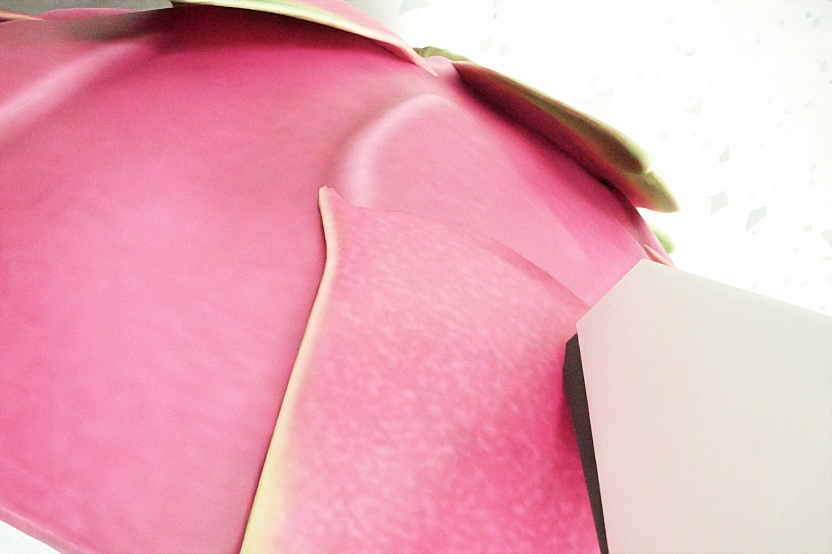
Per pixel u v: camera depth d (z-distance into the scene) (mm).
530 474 82
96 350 81
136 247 85
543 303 90
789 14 163
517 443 82
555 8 154
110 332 82
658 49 160
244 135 94
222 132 93
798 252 181
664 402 73
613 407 77
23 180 88
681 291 80
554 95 159
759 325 70
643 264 86
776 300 70
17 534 81
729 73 165
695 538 62
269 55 103
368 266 85
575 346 87
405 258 87
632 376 78
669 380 74
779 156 173
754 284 182
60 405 80
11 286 83
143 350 82
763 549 58
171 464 79
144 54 100
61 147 90
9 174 88
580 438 80
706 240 176
